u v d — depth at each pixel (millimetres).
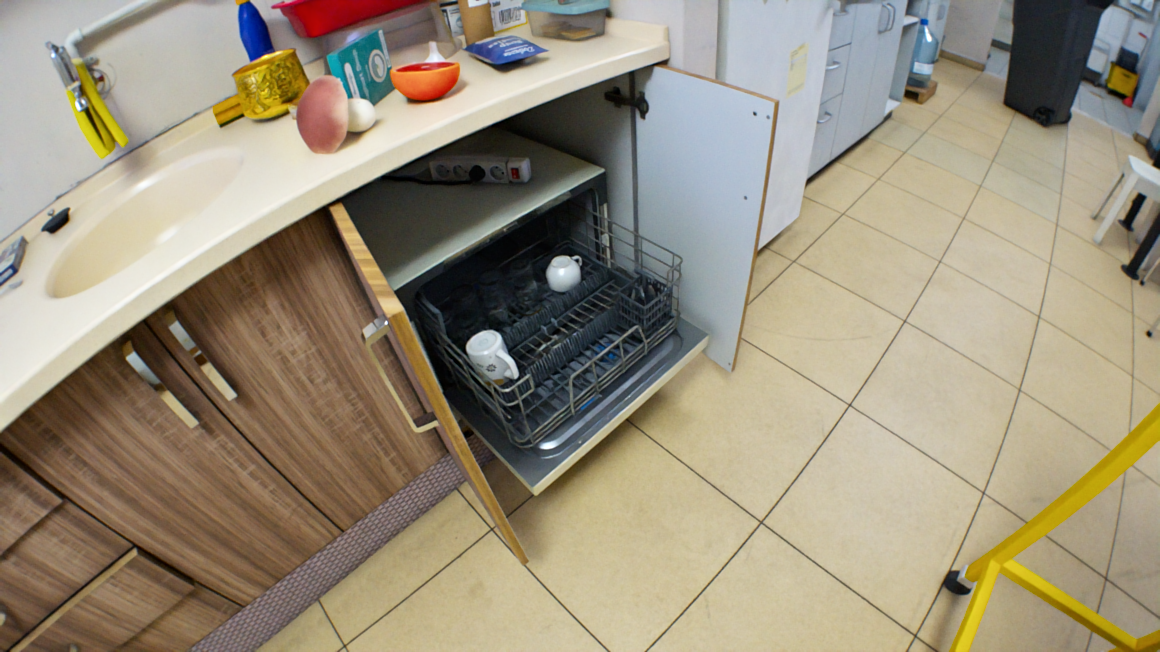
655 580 1047
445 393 1131
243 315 642
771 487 1178
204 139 835
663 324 1179
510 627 991
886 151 2378
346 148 648
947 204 2007
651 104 977
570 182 1111
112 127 644
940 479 1126
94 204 719
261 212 543
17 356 407
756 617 965
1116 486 993
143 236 778
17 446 423
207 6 766
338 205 615
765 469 1214
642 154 1086
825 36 1304
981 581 766
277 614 947
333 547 1010
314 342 757
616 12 940
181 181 791
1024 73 2728
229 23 822
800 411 1323
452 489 1227
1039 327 1446
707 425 1320
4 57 487
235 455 729
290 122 788
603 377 1061
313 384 792
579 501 1197
